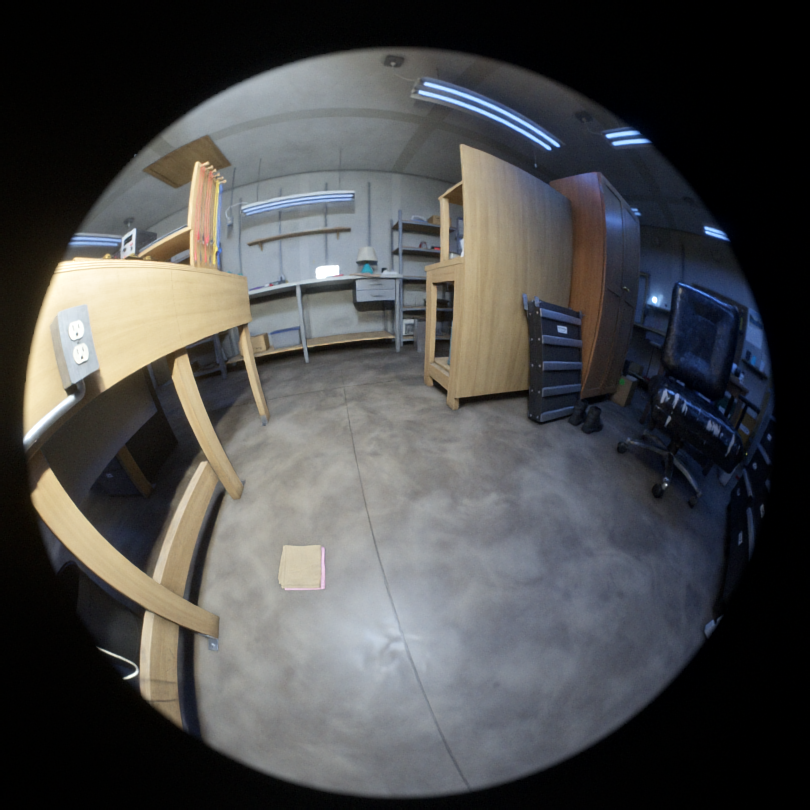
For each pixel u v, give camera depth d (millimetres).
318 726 131
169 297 311
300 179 1459
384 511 703
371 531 636
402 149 1177
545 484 761
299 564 511
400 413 1266
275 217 1681
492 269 882
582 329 1082
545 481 775
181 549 328
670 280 993
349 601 440
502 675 241
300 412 1294
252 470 843
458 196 762
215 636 253
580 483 737
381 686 248
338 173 1548
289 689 204
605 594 332
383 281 2034
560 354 1065
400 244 2042
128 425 291
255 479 799
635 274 813
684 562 237
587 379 1157
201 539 511
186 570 312
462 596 447
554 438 1027
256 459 908
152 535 441
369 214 1997
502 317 1039
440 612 414
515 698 177
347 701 206
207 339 1900
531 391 1150
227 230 1524
